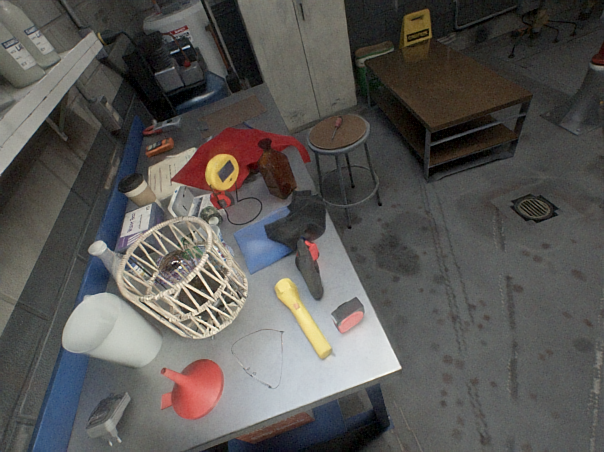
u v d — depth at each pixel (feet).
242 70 9.066
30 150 2.683
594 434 3.506
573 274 4.715
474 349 4.380
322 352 1.894
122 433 1.966
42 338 2.159
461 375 4.211
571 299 4.492
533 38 9.233
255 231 2.853
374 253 5.885
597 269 4.676
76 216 2.930
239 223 3.020
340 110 9.280
